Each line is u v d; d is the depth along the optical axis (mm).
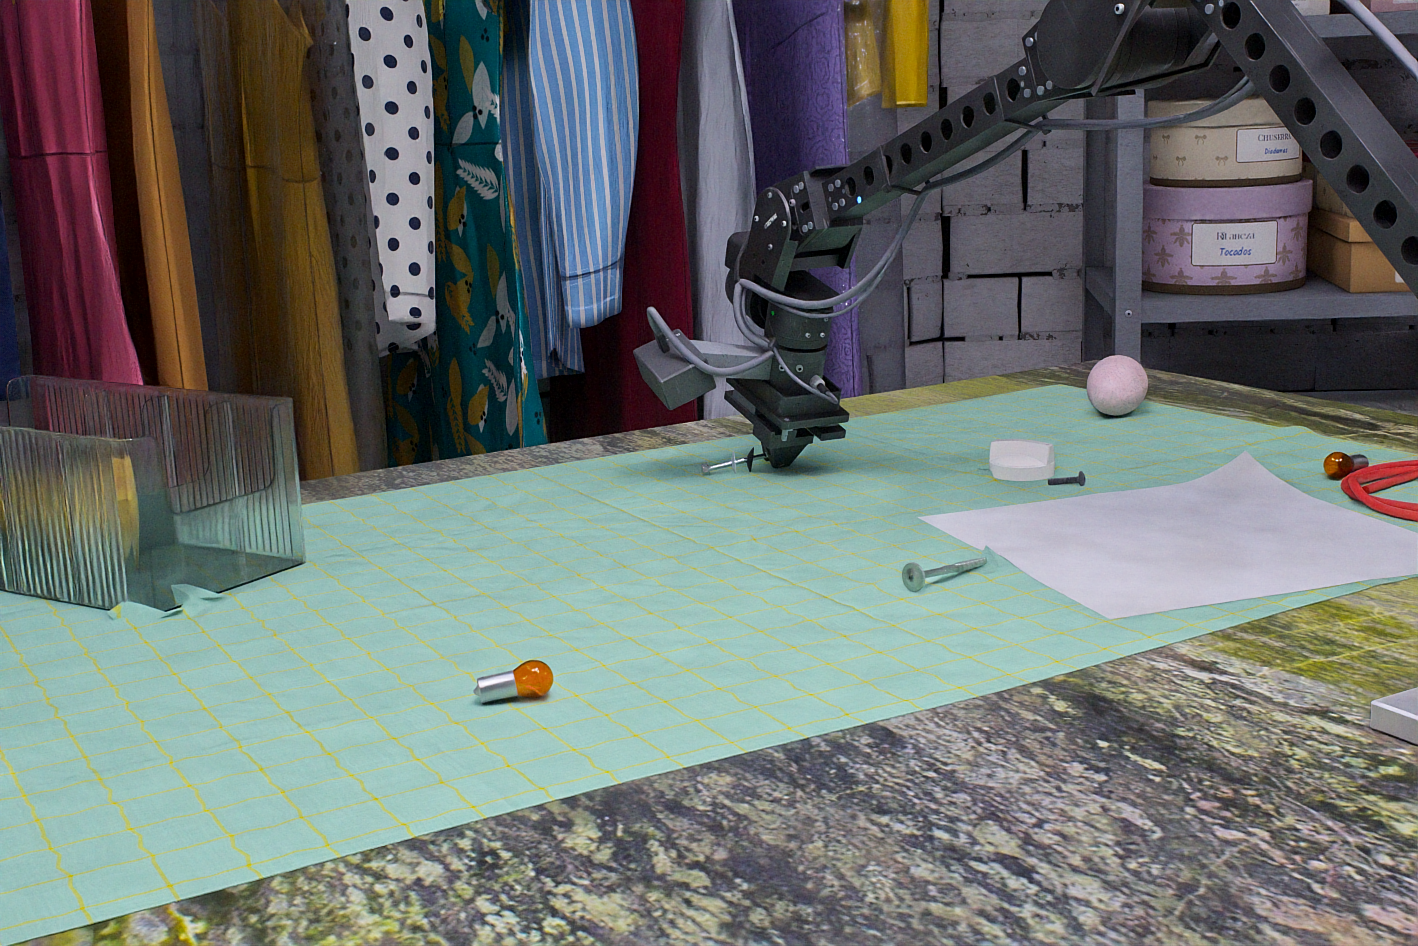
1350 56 2848
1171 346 2977
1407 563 1254
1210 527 1365
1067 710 1005
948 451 1663
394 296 1887
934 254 2971
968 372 3017
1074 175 2930
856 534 1389
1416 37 2832
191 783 951
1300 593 1197
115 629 1224
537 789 923
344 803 916
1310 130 1022
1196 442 1659
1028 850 832
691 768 944
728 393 1613
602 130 1991
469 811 899
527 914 790
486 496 1562
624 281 2230
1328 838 834
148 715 1056
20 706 1081
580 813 893
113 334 1820
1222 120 2481
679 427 1829
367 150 1834
